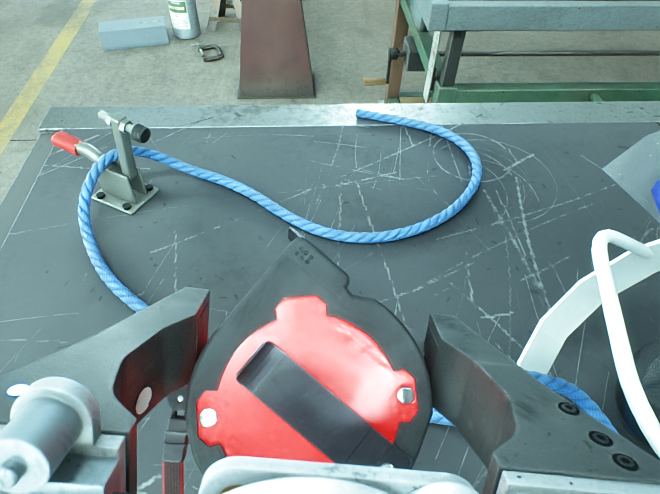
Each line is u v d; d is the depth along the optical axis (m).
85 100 2.355
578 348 0.424
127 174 0.499
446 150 0.606
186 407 0.156
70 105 2.324
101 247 0.487
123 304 0.443
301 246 0.166
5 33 2.785
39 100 2.345
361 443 0.157
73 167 0.567
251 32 2.168
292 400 0.157
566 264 0.488
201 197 0.539
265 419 0.158
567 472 0.110
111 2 3.093
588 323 0.442
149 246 0.490
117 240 0.494
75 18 2.931
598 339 0.431
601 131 0.641
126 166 0.490
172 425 0.172
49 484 0.094
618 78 2.619
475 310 0.448
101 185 0.530
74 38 2.766
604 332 0.436
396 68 1.943
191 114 0.644
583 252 0.499
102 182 0.525
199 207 0.528
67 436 0.094
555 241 0.508
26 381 0.117
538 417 0.128
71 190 0.541
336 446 0.156
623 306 0.455
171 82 2.482
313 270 0.165
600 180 0.575
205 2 3.128
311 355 0.163
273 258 0.483
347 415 0.158
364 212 0.530
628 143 0.625
